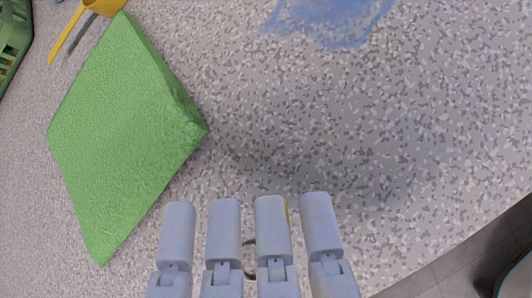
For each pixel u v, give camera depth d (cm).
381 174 16.0
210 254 10.8
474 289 78.9
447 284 86.9
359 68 16.9
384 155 16.0
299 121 18.2
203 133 19.1
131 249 23.0
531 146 12.4
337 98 17.3
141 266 22.4
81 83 25.2
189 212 12.4
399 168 15.6
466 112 14.2
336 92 17.4
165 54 23.1
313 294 10.0
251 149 19.3
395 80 16.0
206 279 10.0
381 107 16.3
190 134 18.9
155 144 19.7
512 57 13.1
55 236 28.2
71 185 25.5
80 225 24.5
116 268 23.6
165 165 19.9
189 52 22.1
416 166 15.2
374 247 15.8
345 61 17.3
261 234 11.4
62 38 25.7
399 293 93.8
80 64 28.5
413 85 15.6
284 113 18.6
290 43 18.8
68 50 30.2
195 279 20.2
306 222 11.9
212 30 21.4
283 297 9.1
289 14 19.0
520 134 12.7
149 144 20.1
